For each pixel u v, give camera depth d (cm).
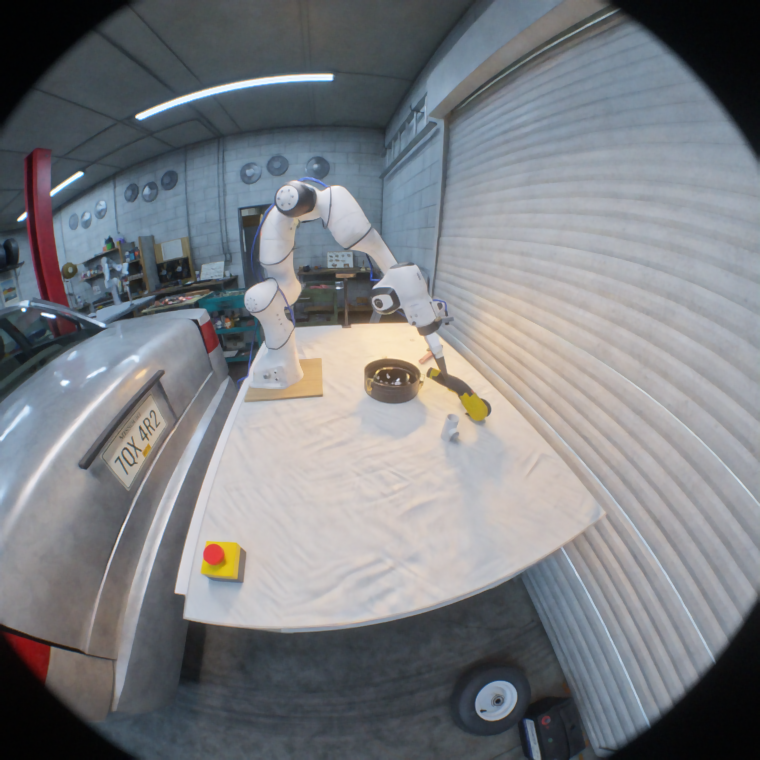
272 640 60.5
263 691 39.6
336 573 36.3
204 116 158.9
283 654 56.0
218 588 30.0
